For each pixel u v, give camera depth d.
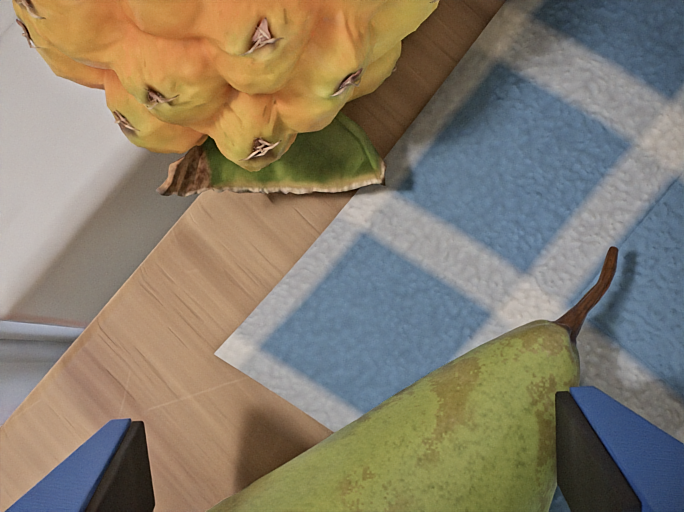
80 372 0.171
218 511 0.134
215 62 0.118
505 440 0.130
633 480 0.103
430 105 0.158
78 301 0.227
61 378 0.171
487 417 0.131
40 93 0.195
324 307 0.160
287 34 0.112
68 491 0.117
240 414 0.165
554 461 0.134
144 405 0.168
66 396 0.171
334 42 0.118
